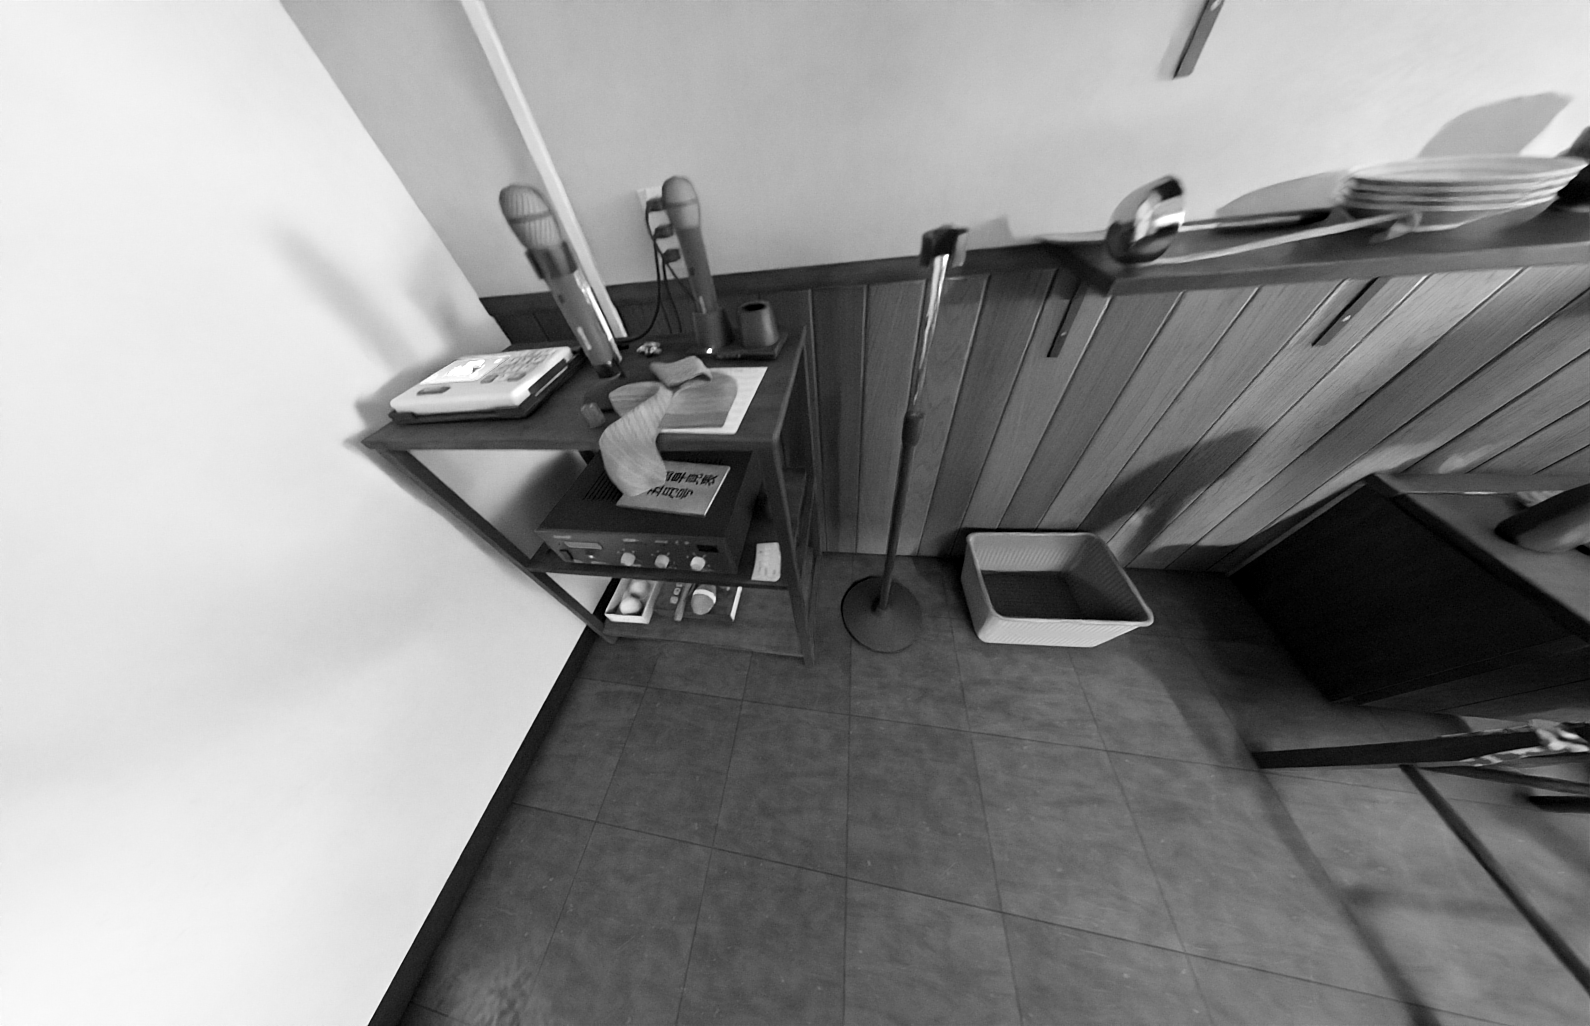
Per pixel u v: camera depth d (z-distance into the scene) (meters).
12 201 0.359
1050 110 0.489
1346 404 0.703
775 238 0.642
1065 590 1.116
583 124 0.569
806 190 0.588
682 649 1.137
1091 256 0.486
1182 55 0.442
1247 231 0.482
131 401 0.420
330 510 0.583
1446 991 0.584
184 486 0.455
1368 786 0.754
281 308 0.528
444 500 0.677
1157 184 0.384
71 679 0.392
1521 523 0.641
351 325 0.602
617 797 0.892
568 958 0.719
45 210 0.373
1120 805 0.777
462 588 0.784
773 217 0.620
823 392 0.853
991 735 0.890
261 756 0.520
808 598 1.112
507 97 0.549
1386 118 0.453
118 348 0.412
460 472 0.775
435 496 0.671
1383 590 0.774
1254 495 0.886
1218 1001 0.602
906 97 0.499
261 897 0.523
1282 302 0.603
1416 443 0.737
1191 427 0.783
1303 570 0.911
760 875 0.768
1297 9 0.408
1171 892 0.687
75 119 0.387
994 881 0.723
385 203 0.641
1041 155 0.520
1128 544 1.073
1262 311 0.615
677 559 0.740
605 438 0.482
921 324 0.713
